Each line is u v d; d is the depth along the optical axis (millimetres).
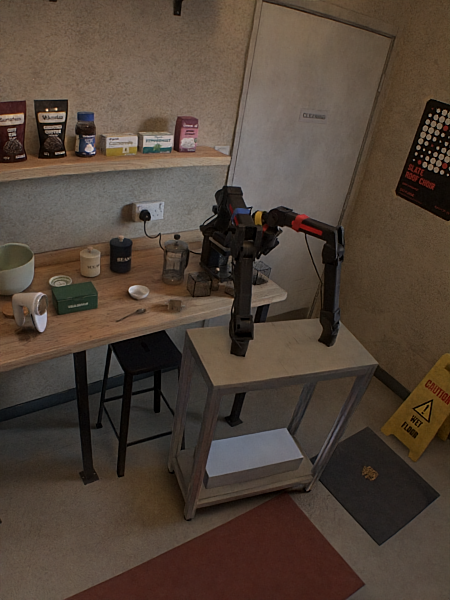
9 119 1359
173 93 1705
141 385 2667
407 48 2112
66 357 2293
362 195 2703
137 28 1460
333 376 1595
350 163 2520
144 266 1969
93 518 1939
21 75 1367
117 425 2395
